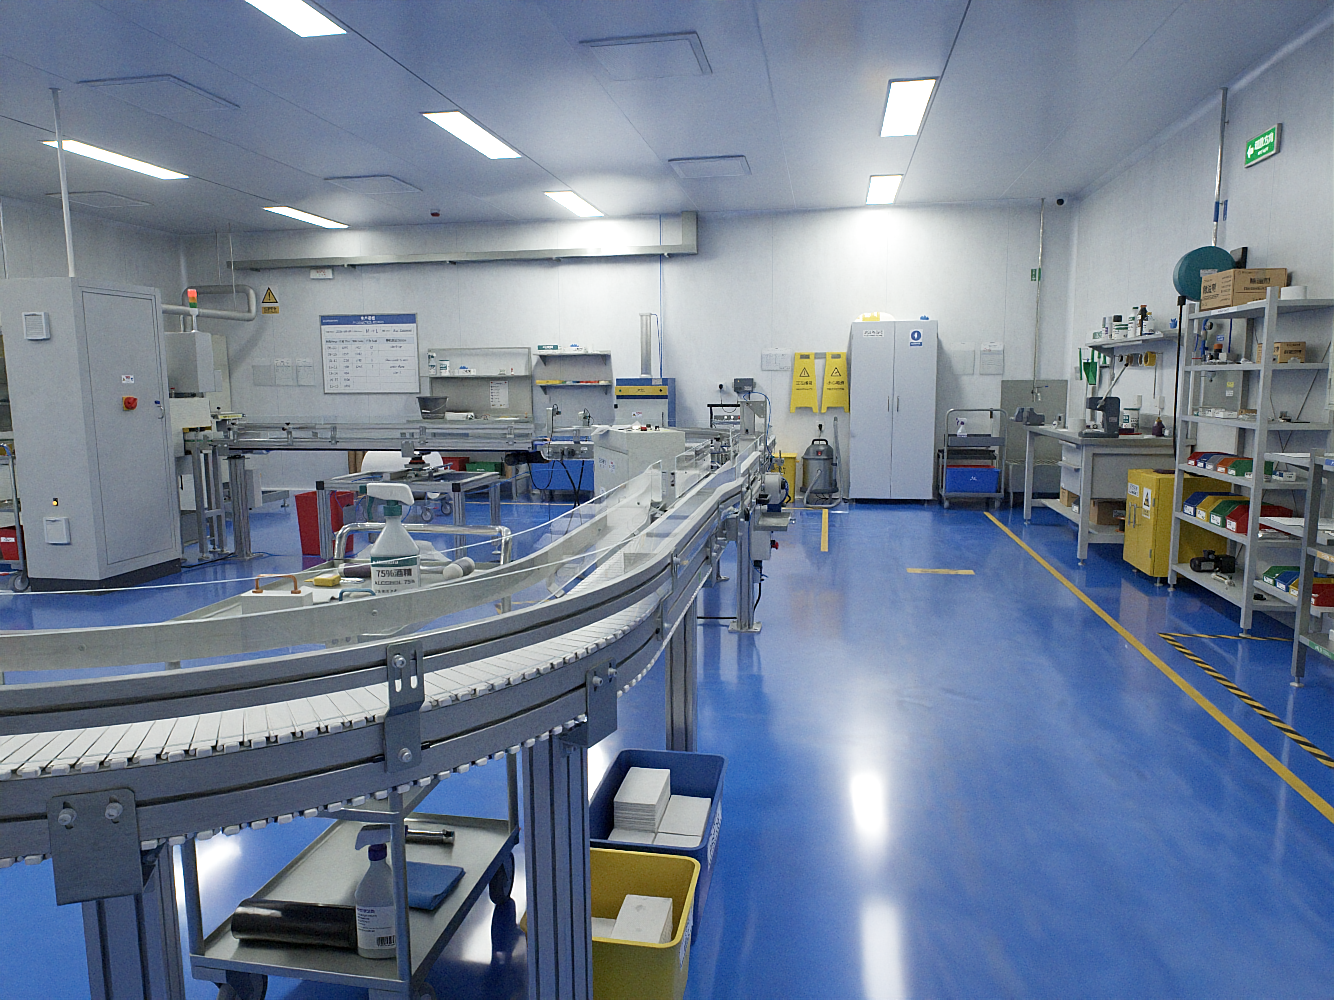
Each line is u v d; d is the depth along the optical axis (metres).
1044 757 2.937
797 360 9.106
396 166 7.021
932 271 8.800
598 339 9.509
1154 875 2.240
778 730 3.180
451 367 9.856
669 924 1.800
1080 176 7.584
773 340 9.173
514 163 6.956
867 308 8.960
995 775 2.807
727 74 4.958
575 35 4.376
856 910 2.104
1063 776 2.796
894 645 4.173
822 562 6.055
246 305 10.214
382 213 8.988
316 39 4.399
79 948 1.987
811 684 3.653
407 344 9.905
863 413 8.665
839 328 9.036
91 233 9.023
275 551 6.616
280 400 10.294
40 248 8.445
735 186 7.862
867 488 8.754
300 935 1.677
